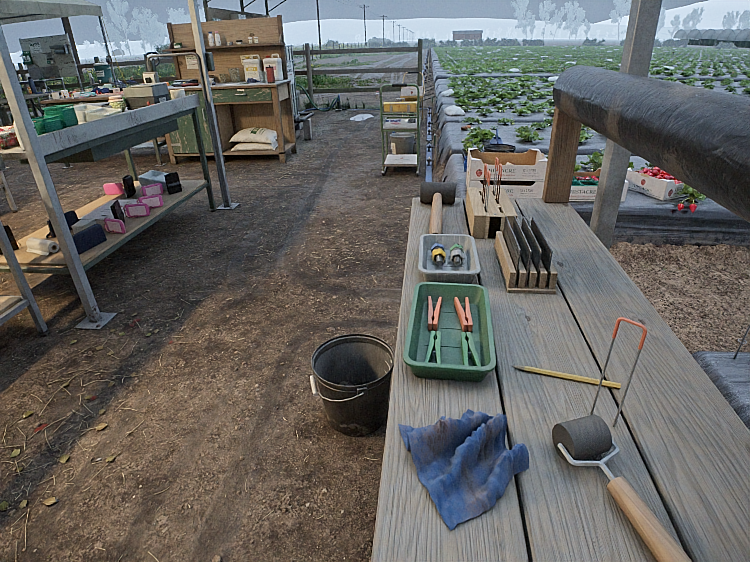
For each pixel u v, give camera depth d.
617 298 0.813
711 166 0.474
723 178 0.455
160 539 1.222
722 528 0.421
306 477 1.402
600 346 0.690
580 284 0.863
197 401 1.715
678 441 0.520
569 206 1.255
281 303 2.345
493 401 0.594
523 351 0.686
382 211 3.535
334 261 2.769
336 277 2.582
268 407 1.680
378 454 1.474
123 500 1.333
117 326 2.192
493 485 0.456
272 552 1.188
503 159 2.973
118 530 1.244
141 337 2.104
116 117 2.394
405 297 0.840
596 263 0.940
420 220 1.187
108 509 1.305
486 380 0.631
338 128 6.928
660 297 2.271
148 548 1.199
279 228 3.282
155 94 2.939
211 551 1.193
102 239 2.453
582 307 0.790
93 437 1.557
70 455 1.485
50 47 8.592
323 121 7.558
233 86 4.668
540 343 0.702
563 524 0.437
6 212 3.889
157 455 1.487
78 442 1.530
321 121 7.586
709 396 0.583
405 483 0.488
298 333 2.098
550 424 0.555
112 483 1.388
